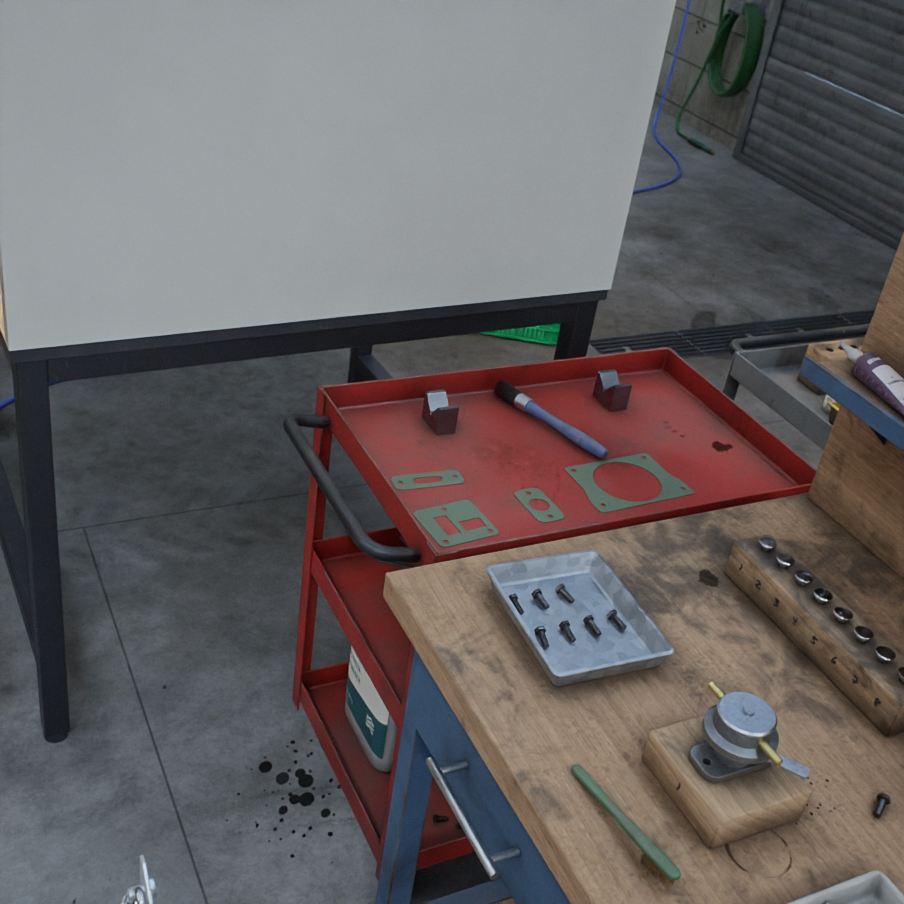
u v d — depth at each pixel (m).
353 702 2.140
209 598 2.664
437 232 1.999
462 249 2.043
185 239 1.789
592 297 2.257
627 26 1.952
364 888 2.064
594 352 4.011
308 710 2.176
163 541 2.818
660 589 1.473
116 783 2.187
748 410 3.797
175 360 1.914
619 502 1.786
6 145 1.591
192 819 2.140
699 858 1.120
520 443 1.897
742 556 1.481
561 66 1.934
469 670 1.300
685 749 1.180
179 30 1.616
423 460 1.815
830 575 1.549
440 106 1.870
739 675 1.354
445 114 1.882
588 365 2.104
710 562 1.537
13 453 3.046
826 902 1.072
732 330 4.337
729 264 4.886
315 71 1.740
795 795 1.147
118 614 2.579
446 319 2.131
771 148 5.965
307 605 2.091
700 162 6.072
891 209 5.321
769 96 5.929
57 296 1.743
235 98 1.705
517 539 1.593
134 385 3.417
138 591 2.652
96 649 2.478
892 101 5.240
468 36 1.826
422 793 1.597
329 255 1.924
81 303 1.767
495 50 1.861
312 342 2.021
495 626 1.370
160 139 1.686
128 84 1.623
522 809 1.170
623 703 1.288
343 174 1.855
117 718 2.323
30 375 1.809
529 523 1.708
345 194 1.876
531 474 1.822
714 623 1.429
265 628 2.604
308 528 2.020
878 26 5.265
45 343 1.775
